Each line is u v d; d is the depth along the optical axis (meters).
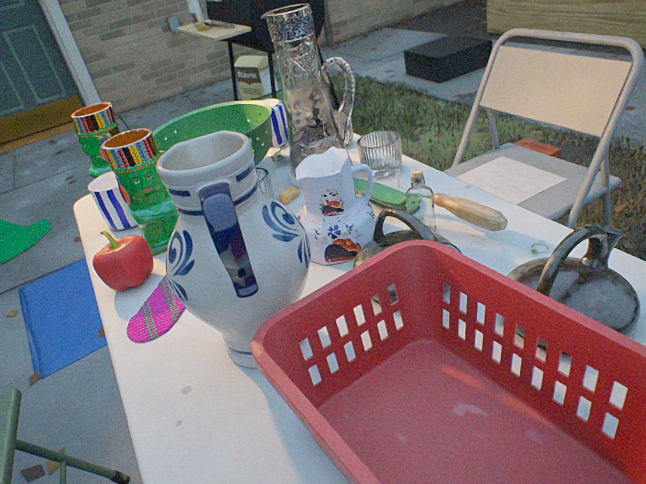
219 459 0.485
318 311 0.478
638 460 0.383
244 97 3.721
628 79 1.148
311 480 0.449
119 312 0.720
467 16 5.253
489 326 0.474
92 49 4.294
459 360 0.527
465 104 3.146
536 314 0.420
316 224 0.714
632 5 3.354
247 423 0.515
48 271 2.388
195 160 0.529
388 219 0.793
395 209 0.615
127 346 0.653
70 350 1.852
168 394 0.569
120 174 0.776
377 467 0.445
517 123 2.788
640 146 2.319
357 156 1.016
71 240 2.618
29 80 4.385
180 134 1.067
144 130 0.809
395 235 0.672
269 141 0.973
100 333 1.904
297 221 0.539
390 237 0.670
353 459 0.326
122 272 0.729
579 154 2.362
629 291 0.522
